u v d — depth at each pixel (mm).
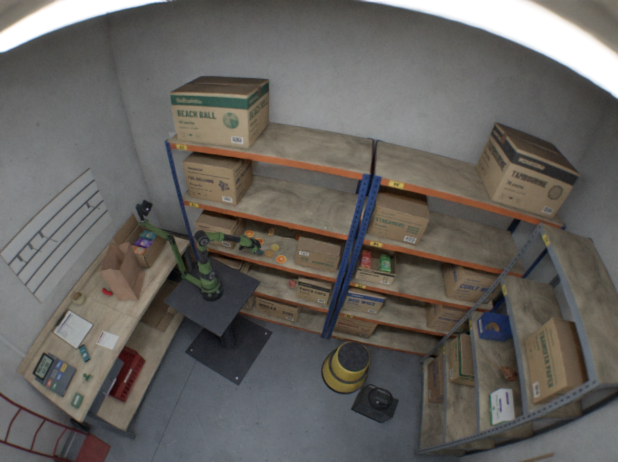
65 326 1622
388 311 2327
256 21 1361
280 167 2026
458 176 1465
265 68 1552
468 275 1721
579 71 979
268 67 1544
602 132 1081
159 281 2000
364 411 2073
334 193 1995
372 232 1699
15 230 1242
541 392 922
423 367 2399
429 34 1196
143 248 2071
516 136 1232
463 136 1517
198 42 1505
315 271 2046
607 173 1055
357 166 1437
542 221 1253
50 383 1272
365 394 2029
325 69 1480
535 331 1128
